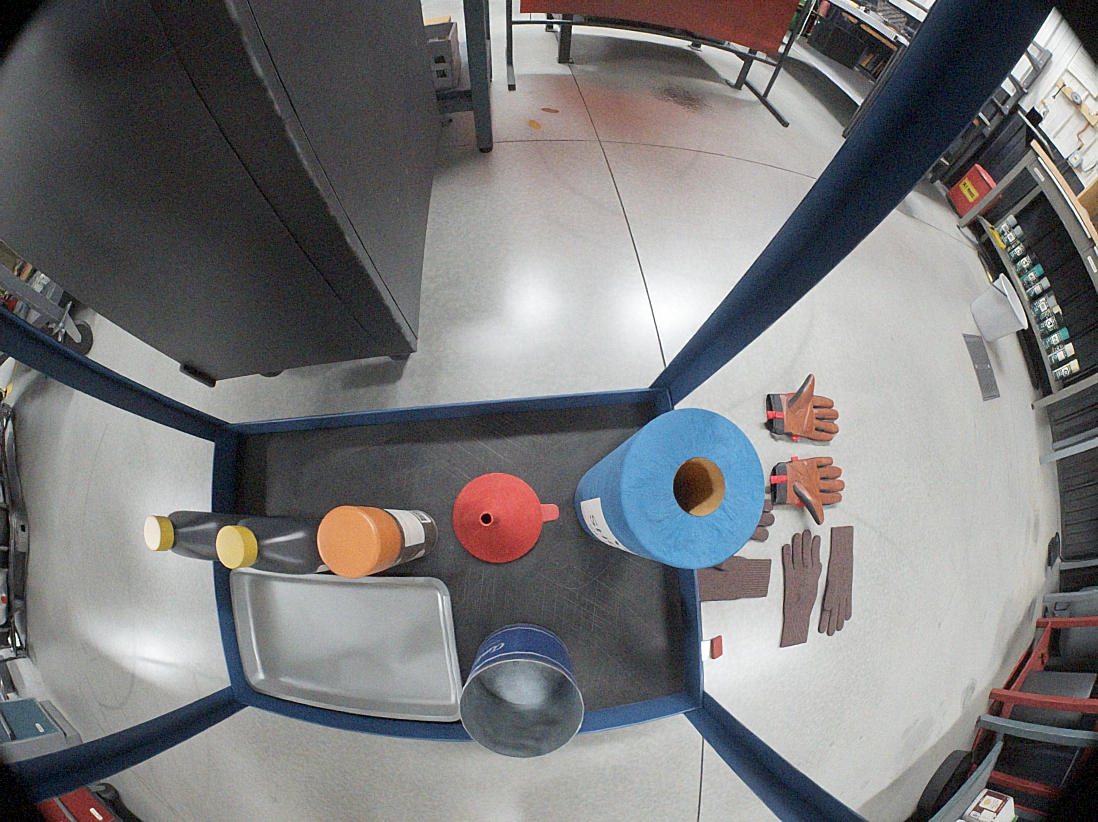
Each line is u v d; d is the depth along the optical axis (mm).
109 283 201
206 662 462
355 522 274
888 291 832
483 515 372
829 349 742
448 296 729
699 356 387
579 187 842
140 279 223
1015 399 779
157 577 503
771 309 251
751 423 676
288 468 476
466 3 442
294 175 201
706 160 924
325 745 446
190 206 182
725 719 297
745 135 1008
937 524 616
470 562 455
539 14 1388
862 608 560
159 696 393
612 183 854
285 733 440
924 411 713
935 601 549
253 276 291
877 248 892
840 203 155
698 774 458
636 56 1187
